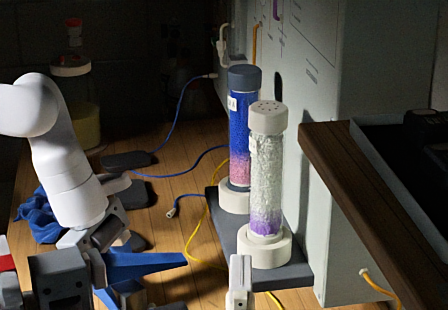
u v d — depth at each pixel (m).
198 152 1.561
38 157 0.959
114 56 2.335
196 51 2.378
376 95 0.787
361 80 0.776
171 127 1.680
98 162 1.517
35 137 0.988
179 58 1.987
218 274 1.156
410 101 0.797
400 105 0.797
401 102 0.796
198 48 2.375
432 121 0.582
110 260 0.668
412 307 0.423
